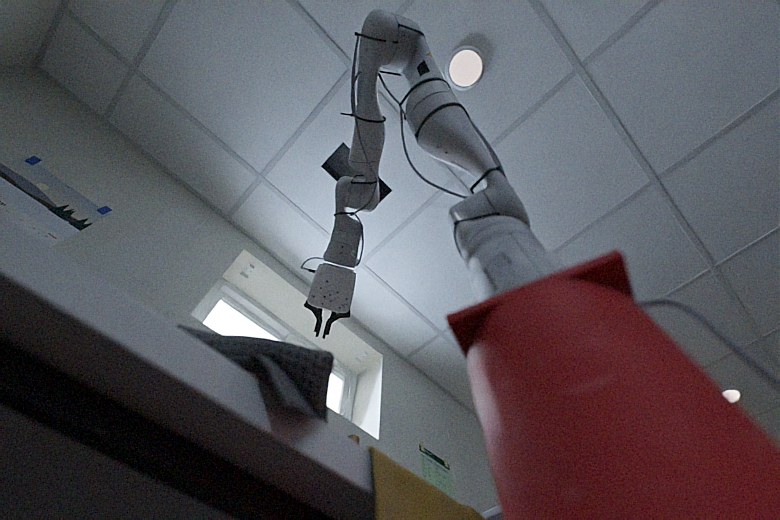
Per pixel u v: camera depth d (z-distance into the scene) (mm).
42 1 1315
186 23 1404
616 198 1686
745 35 1376
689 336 2049
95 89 1524
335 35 1410
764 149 1567
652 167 1615
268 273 1804
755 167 1604
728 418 173
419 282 1928
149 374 295
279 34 1414
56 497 383
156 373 294
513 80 1468
